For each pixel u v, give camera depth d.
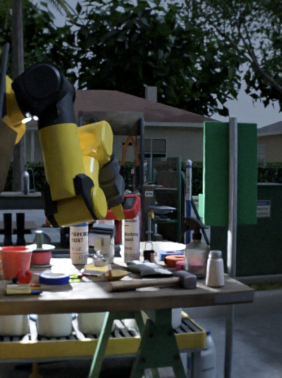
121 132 6.328
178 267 1.931
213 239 5.258
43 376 2.677
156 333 1.654
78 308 1.545
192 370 2.479
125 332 2.458
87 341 2.331
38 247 2.033
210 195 2.680
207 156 2.670
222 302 1.643
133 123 6.357
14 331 2.339
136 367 1.644
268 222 4.949
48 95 1.203
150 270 1.868
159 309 1.602
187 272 1.730
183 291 1.645
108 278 1.791
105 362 2.914
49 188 1.257
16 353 2.262
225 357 2.700
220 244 5.080
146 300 1.589
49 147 1.245
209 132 2.669
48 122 1.247
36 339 2.322
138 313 2.192
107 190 1.543
